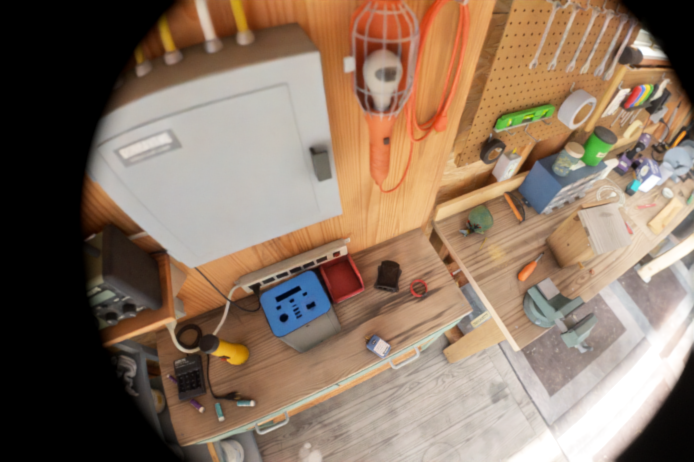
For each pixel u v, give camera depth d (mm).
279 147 380
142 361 731
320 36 381
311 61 308
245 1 299
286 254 792
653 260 1951
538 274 1007
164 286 502
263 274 777
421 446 1392
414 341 847
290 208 490
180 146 306
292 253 802
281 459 1295
